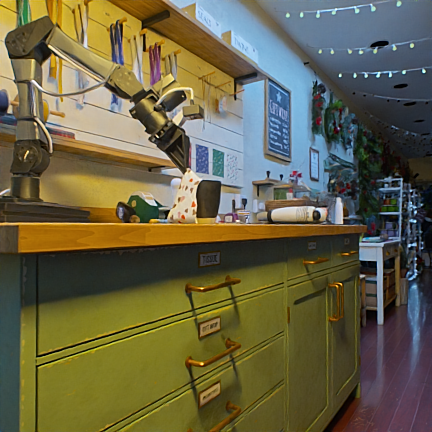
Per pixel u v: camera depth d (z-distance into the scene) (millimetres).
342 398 1644
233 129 2217
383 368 2290
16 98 1124
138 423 647
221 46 1832
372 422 1660
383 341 2826
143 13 1547
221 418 859
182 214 826
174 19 1592
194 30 1682
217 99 2053
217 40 1774
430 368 2289
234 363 912
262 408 1025
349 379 1741
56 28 867
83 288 558
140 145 1598
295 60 3066
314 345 1383
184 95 909
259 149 2530
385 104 4627
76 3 1342
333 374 1543
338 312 1482
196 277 787
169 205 1773
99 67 876
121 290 619
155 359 683
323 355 1464
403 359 2444
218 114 2087
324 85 3667
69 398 537
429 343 2776
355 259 1850
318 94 3254
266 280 1052
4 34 1133
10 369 494
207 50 1873
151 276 677
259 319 1016
